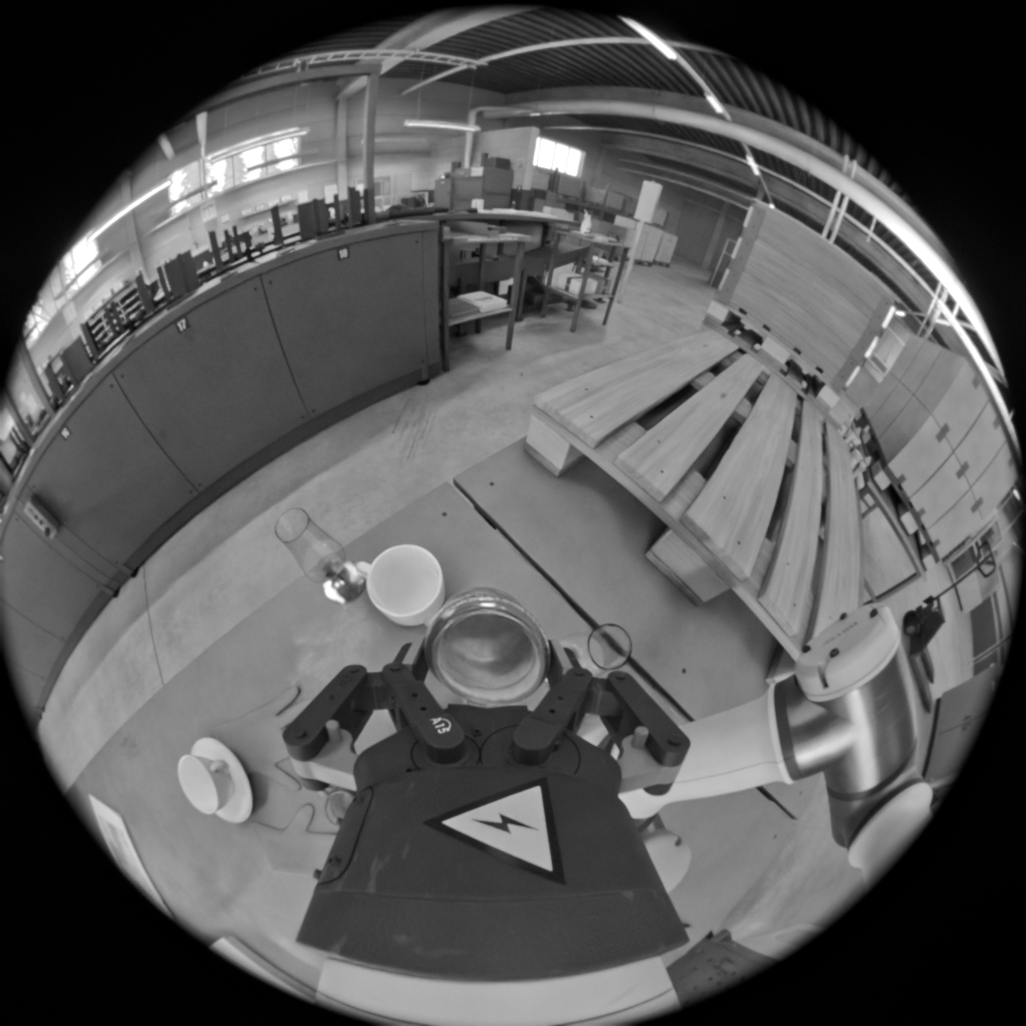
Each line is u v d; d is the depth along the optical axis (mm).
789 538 421
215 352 692
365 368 1274
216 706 306
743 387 720
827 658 93
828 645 103
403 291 1096
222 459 992
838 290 512
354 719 108
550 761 76
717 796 304
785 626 343
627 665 433
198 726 275
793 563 393
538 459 628
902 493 697
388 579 458
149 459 675
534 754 73
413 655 142
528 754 73
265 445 1138
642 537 562
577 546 538
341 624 424
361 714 113
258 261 638
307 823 244
